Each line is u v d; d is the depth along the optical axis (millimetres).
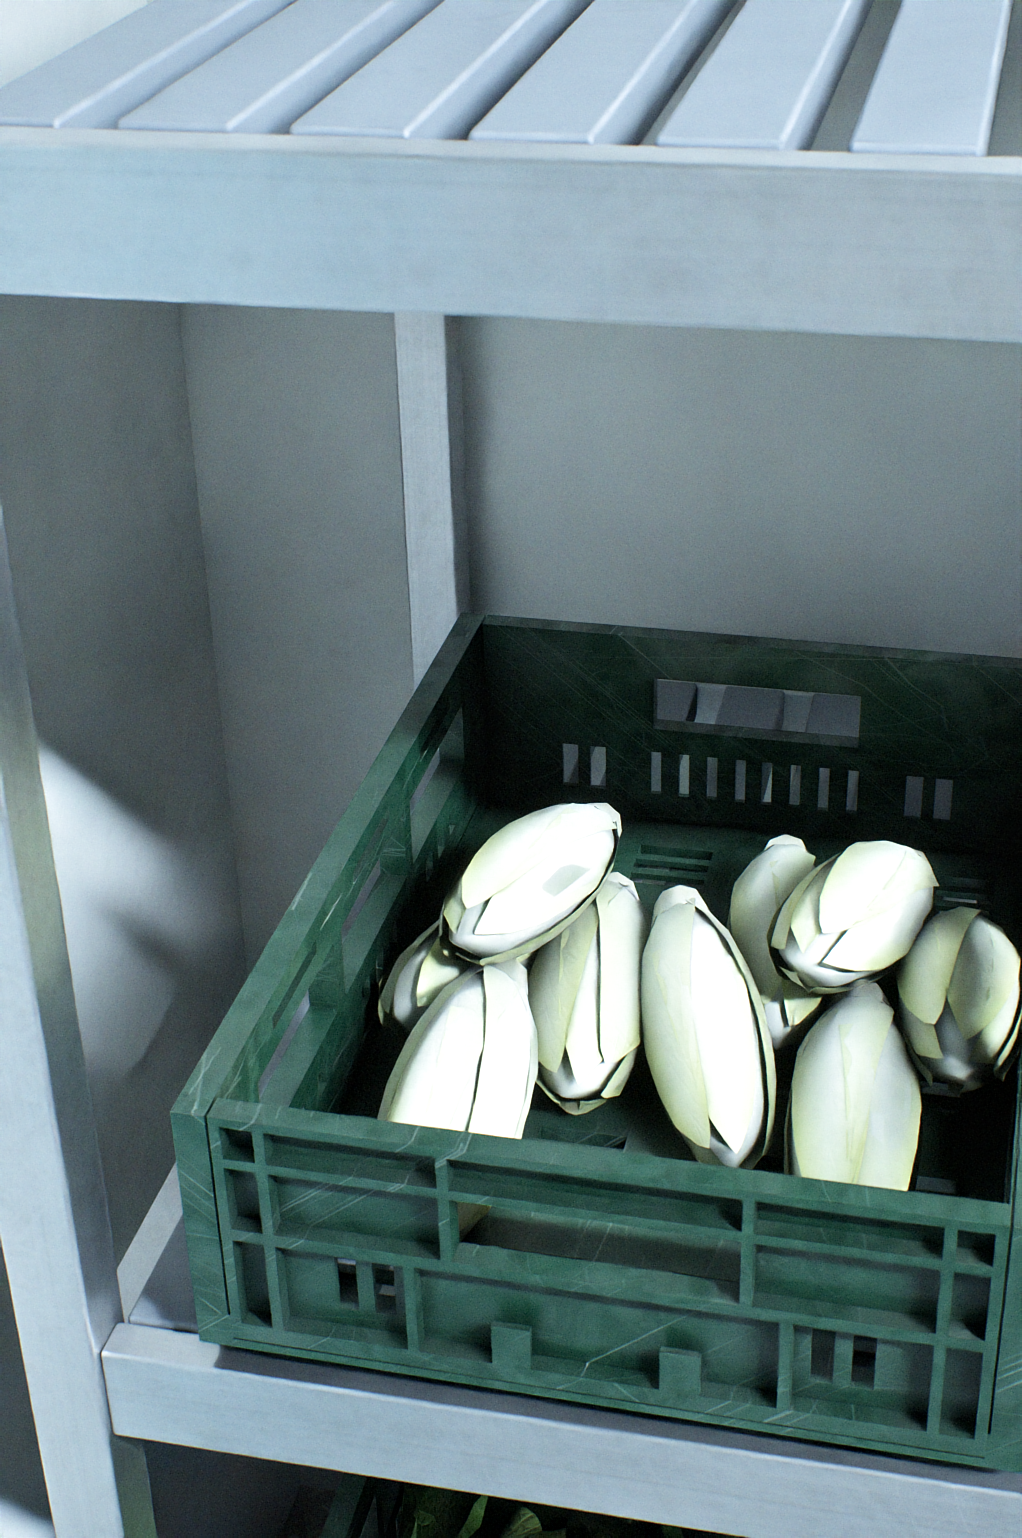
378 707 1368
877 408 1202
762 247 568
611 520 1271
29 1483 1207
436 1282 788
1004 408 1186
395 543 1310
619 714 1096
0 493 1065
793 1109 866
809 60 649
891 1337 740
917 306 567
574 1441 796
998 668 1036
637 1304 770
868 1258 726
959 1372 750
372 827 937
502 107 611
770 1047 896
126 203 602
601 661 1084
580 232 577
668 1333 773
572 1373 785
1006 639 1251
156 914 1319
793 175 558
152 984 1322
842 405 1206
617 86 628
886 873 932
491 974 917
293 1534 1724
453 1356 794
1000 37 672
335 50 687
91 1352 826
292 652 1363
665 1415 782
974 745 1058
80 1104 792
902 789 1079
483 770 1126
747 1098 869
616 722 1099
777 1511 790
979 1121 911
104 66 669
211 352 1276
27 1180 789
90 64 672
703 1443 784
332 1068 912
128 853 1267
